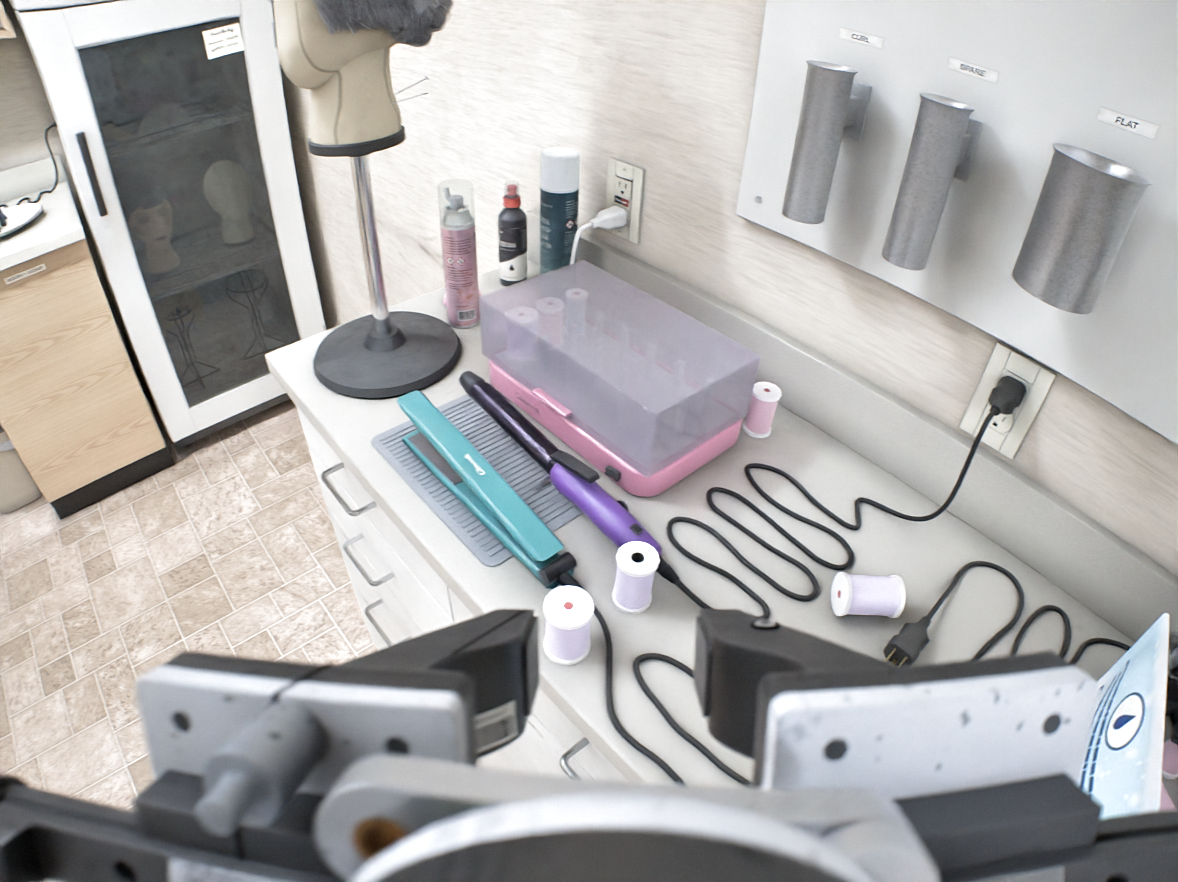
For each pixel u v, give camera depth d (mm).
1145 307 459
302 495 1906
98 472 1758
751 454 779
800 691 71
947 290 612
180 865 62
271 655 1497
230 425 2136
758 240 789
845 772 68
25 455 1561
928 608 612
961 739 67
